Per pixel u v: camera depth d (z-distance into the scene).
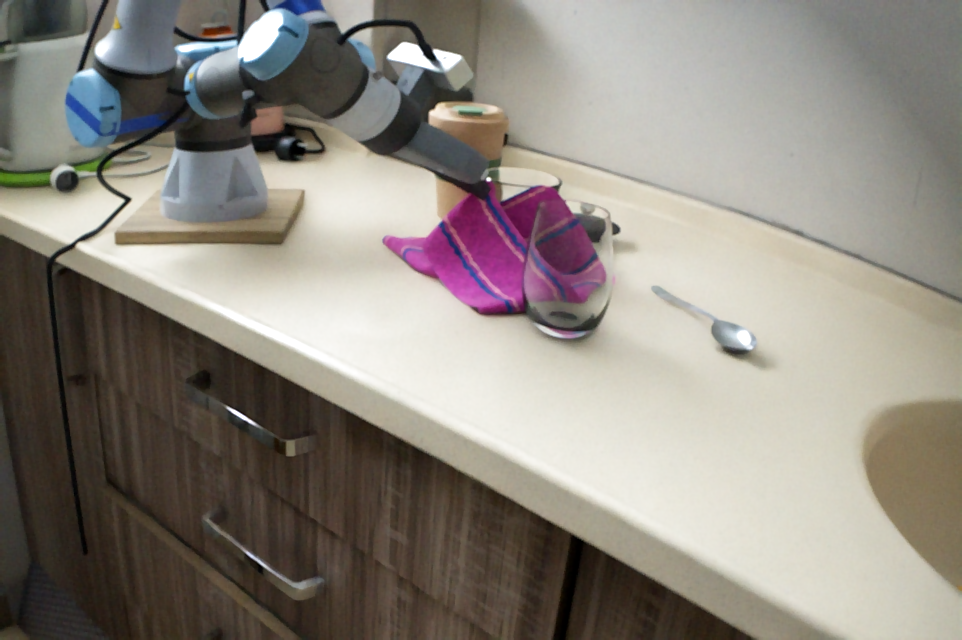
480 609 0.830
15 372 1.510
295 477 0.970
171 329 1.049
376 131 0.787
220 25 1.467
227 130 1.013
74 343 1.287
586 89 1.230
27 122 1.237
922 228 0.945
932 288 0.966
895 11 0.840
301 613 1.082
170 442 1.170
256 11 1.488
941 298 0.945
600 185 1.262
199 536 1.202
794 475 0.652
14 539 1.771
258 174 1.068
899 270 0.993
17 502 1.741
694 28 1.060
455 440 0.693
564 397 0.735
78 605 1.674
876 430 0.741
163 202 1.066
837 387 0.786
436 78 0.788
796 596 0.535
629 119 1.201
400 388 0.732
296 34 0.698
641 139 1.202
